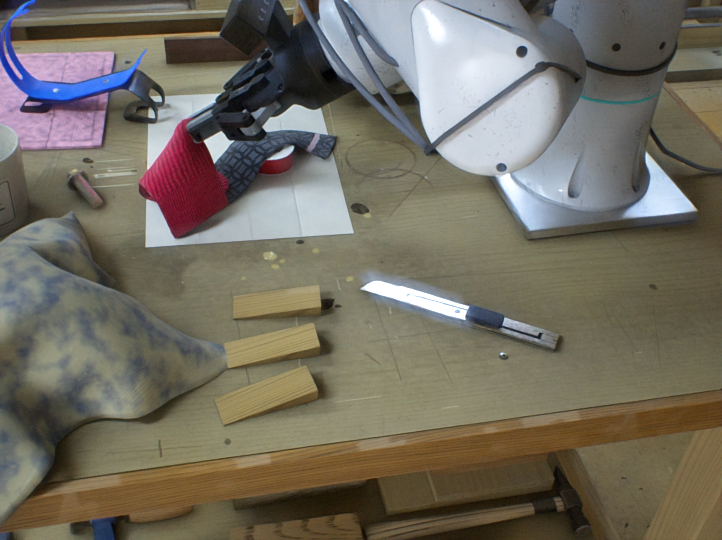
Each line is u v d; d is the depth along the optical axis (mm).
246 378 736
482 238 896
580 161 901
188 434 689
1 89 1067
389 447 690
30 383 659
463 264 863
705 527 991
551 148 910
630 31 803
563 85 584
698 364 774
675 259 885
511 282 846
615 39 811
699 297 842
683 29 2897
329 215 912
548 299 829
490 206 939
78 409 685
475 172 606
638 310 824
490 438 709
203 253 857
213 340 768
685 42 2933
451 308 807
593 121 869
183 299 806
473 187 964
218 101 826
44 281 664
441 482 1292
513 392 739
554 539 1262
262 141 962
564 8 833
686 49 2946
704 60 2890
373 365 755
